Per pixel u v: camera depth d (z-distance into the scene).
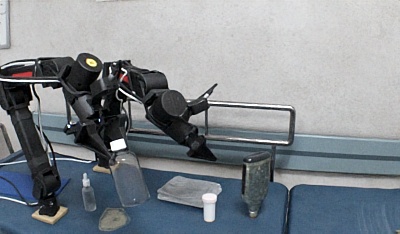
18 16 1.479
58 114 1.531
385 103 1.139
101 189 1.097
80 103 0.679
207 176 1.210
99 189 1.097
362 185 1.242
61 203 0.988
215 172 1.399
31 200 0.987
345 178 1.255
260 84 1.256
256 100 1.276
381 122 1.161
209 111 1.337
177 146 1.390
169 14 1.278
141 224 0.904
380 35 1.083
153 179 1.184
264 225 0.897
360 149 1.189
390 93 1.124
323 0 1.112
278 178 1.332
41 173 0.840
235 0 1.199
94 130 0.644
